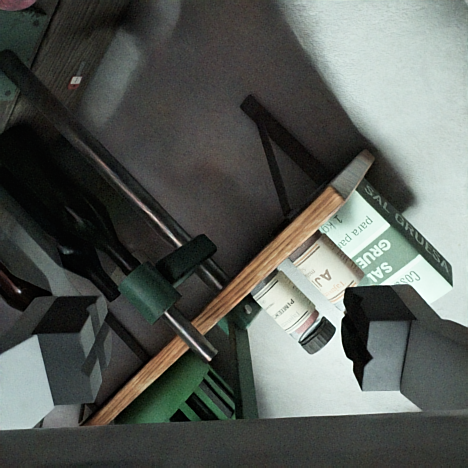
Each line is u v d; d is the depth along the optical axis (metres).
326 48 0.559
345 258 0.415
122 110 0.716
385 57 0.535
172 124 0.686
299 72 0.582
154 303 0.397
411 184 0.569
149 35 0.654
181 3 0.619
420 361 0.081
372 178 0.587
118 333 0.880
